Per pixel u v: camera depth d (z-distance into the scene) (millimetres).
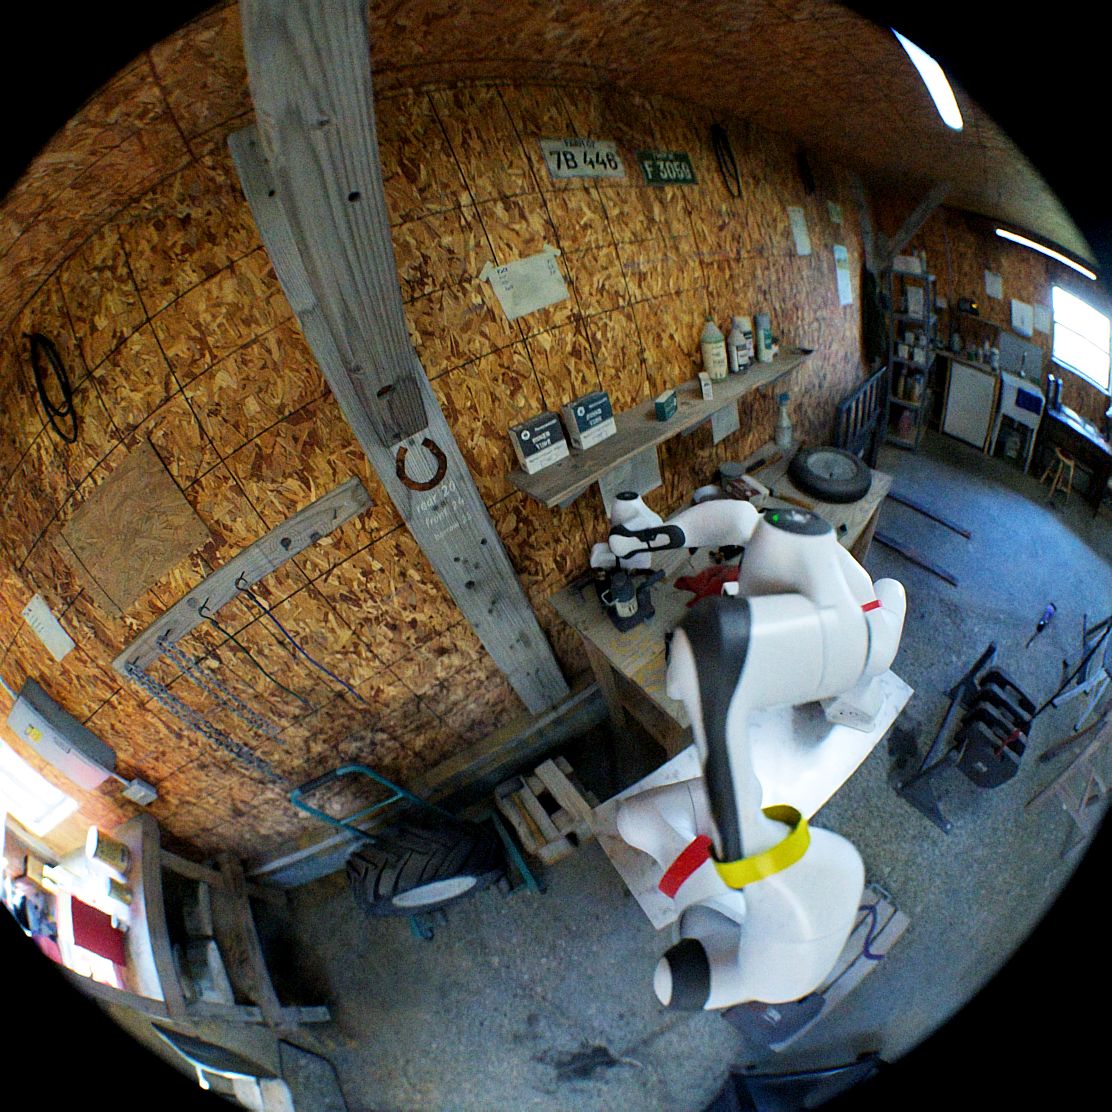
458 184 659
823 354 1736
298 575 924
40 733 422
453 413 954
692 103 702
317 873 1381
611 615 1208
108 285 346
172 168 269
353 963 987
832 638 233
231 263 515
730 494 1421
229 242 485
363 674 1161
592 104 625
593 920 1077
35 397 317
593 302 985
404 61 315
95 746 631
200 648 834
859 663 226
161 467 615
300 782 1218
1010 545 1328
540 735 1640
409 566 1084
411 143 546
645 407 1189
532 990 850
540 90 553
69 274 245
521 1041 626
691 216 968
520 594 1257
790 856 180
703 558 1289
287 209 278
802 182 1086
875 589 653
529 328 940
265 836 1248
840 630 234
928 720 1081
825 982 415
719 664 245
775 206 1094
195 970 464
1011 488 1578
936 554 1670
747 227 1088
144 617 707
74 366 375
